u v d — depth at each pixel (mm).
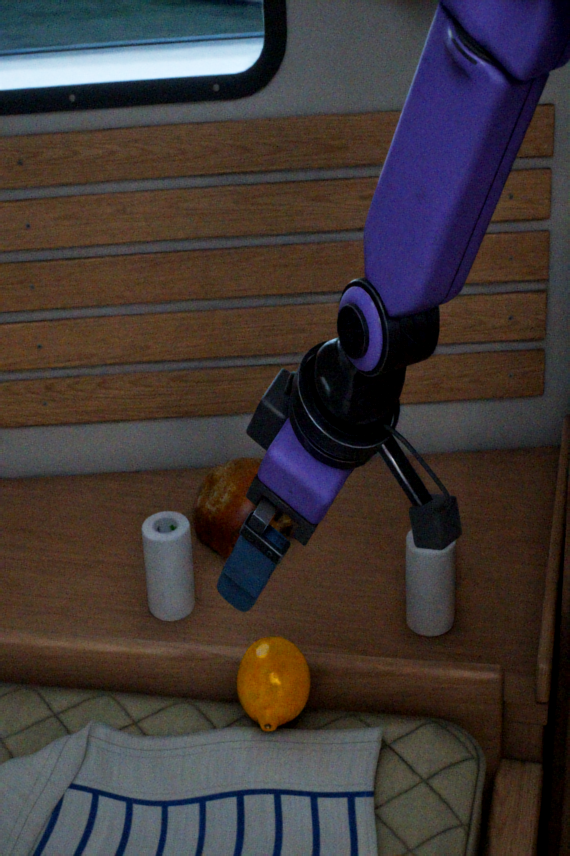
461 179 746
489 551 1382
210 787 1117
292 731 1163
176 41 1465
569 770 1296
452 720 1205
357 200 1411
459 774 1131
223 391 1493
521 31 686
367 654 1267
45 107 1367
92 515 1467
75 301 1448
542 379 1495
